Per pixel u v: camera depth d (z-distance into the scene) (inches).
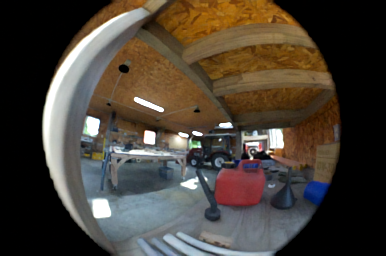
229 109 29.83
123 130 172.87
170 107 121.47
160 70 54.78
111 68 40.78
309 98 9.98
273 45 5.38
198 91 81.82
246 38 4.80
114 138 152.76
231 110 31.33
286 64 7.00
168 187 88.18
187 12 4.22
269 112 26.17
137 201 47.42
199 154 237.33
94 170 61.65
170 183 100.98
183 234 4.91
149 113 147.10
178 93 86.79
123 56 34.76
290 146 34.46
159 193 70.48
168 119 179.07
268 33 3.00
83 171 43.00
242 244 2.56
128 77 56.52
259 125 43.56
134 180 85.19
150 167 163.05
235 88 13.92
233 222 6.79
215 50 7.38
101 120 127.19
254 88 12.56
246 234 3.86
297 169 16.09
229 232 5.06
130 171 111.53
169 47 7.26
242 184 11.19
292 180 10.60
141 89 76.82
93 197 23.70
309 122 15.16
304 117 15.98
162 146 270.64
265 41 4.09
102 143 126.37
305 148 17.75
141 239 2.79
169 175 117.08
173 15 4.53
